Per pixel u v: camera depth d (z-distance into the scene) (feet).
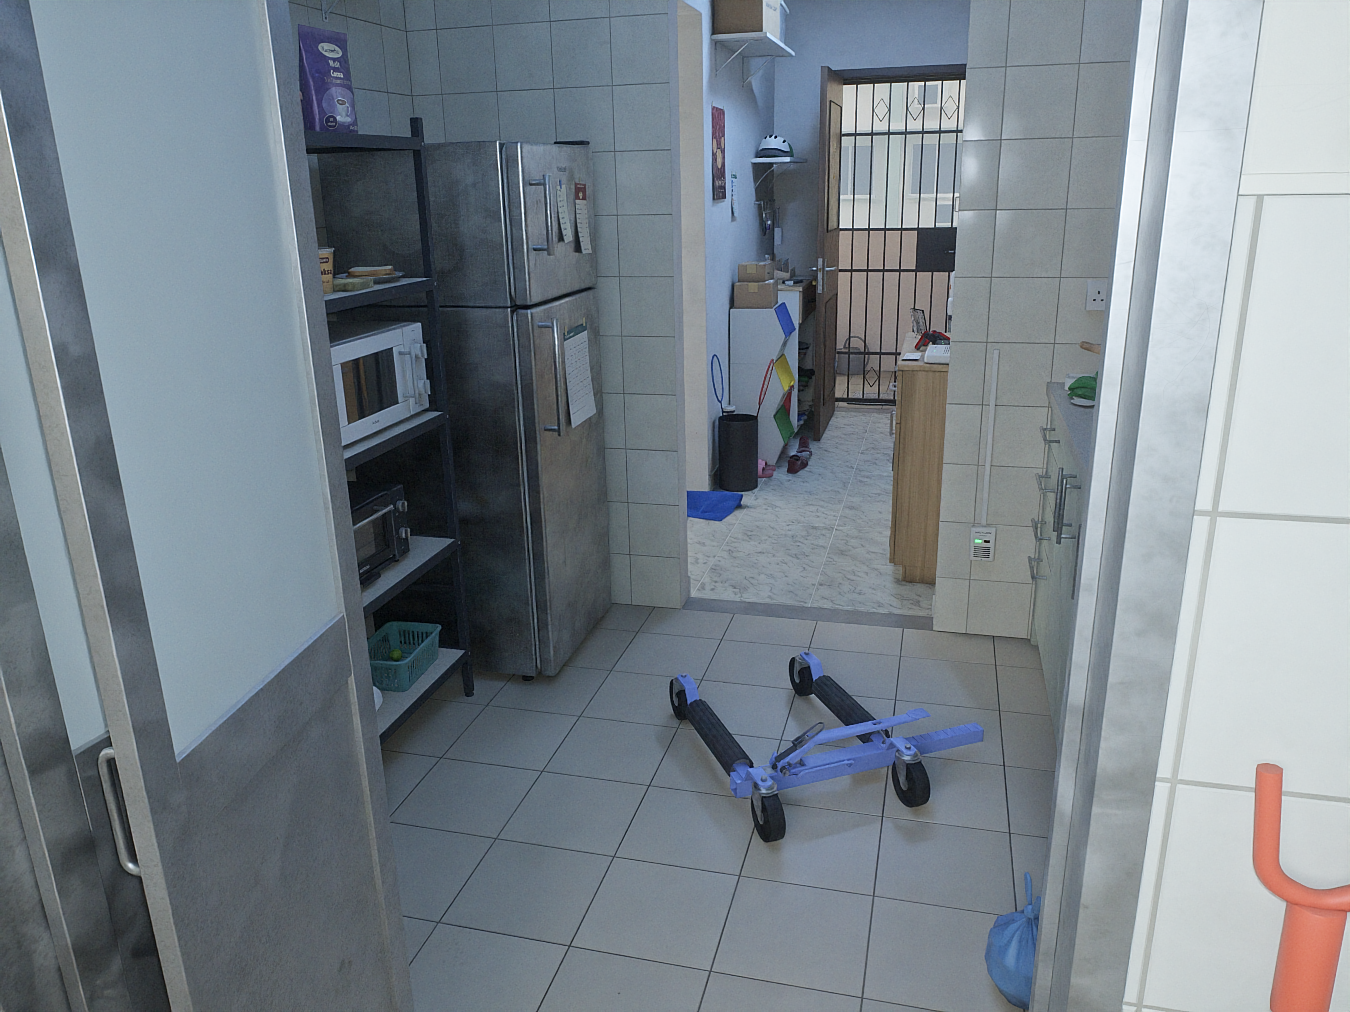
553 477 9.968
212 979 3.055
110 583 2.579
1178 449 1.578
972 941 6.824
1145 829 1.781
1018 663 10.668
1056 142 9.672
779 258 21.528
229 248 3.102
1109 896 1.838
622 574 12.293
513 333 9.354
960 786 8.558
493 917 7.163
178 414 2.880
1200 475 1.594
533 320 9.260
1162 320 1.528
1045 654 9.659
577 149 10.085
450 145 8.929
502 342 9.367
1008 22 9.478
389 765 9.078
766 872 7.560
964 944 6.800
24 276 2.317
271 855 3.421
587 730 9.580
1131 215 1.666
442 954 6.828
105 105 2.555
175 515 2.878
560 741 9.403
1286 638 1.634
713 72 15.345
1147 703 1.712
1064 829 2.028
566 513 10.379
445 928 7.067
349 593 3.884
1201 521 1.614
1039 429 10.515
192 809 2.945
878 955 6.725
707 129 15.181
